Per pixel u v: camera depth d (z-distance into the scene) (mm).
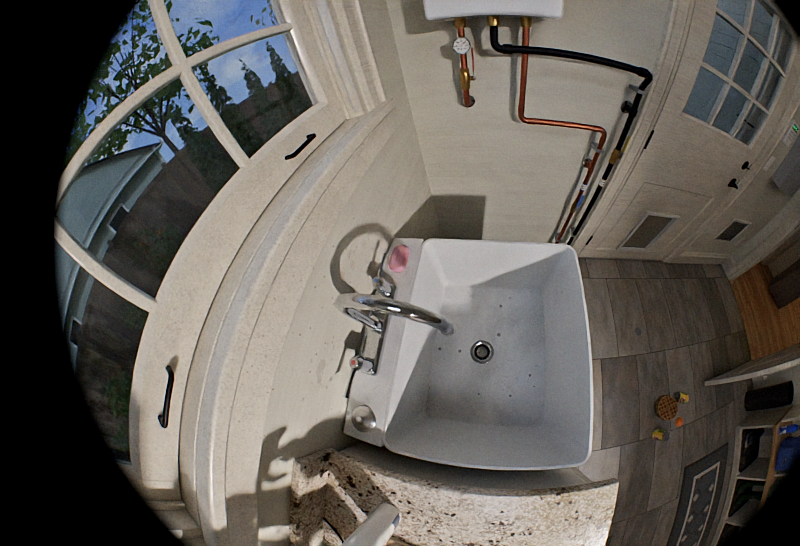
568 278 591
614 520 387
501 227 1304
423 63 569
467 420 580
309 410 278
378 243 586
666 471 470
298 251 283
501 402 605
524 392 614
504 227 1300
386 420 369
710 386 677
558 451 340
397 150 660
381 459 340
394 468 312
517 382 638
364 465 272
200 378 111
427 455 328
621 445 703
